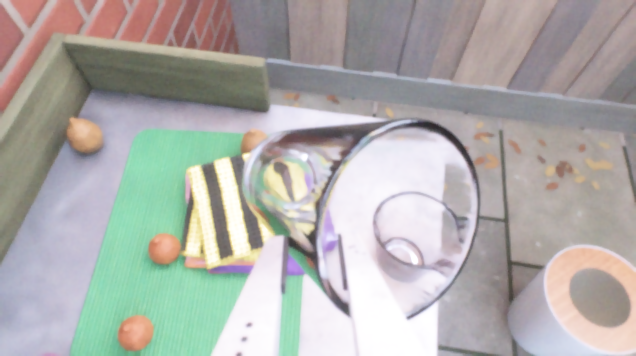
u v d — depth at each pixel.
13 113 0.542
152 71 0.629
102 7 0.738
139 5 0.857
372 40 1.509
